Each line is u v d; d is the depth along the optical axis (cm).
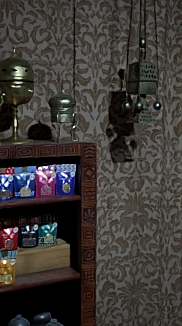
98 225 233.8
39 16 215.4
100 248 235.5
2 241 195.0
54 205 220.8
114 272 241.7
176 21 243.5
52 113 194.6
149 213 247.9
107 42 228.1
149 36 239.8
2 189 182.2
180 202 250.4
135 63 204.7
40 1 214.8
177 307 255.1
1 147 176.2
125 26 232.1
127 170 239.2
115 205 238.6
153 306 251.4
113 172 236.4
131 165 239.8
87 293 198.8
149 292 251.4
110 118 232.8
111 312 242.7
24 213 217.2
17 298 218.8
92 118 227.9
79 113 226.8
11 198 184.8
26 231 199.5
